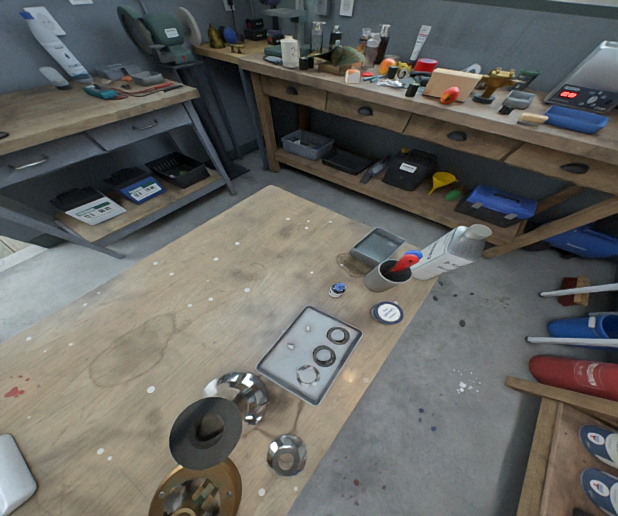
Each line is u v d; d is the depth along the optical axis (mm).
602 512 646
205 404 266
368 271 504
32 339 395
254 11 1319
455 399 992
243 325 423
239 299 454
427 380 1033
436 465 861
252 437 327
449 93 809
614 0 727
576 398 773
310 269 502
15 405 340
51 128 739
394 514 782
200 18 1173
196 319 427
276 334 415
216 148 1649
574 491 670
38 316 1144
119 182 1175
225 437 249
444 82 834
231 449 243
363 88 930
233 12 1262
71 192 1074
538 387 901
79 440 318
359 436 905
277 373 375
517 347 1135
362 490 814
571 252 1387
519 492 825
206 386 353
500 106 864
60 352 385
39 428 325
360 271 503
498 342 1147
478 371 1063
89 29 932
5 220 1151
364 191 1558
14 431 322
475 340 1149
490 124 806
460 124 856
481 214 1310
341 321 407
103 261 1351
